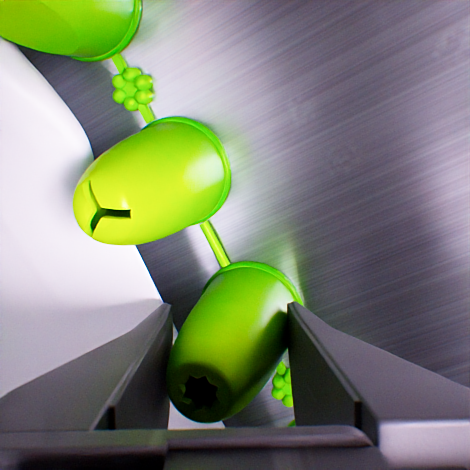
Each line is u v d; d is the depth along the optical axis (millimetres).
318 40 154
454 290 164
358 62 153
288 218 170
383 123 156
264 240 174
